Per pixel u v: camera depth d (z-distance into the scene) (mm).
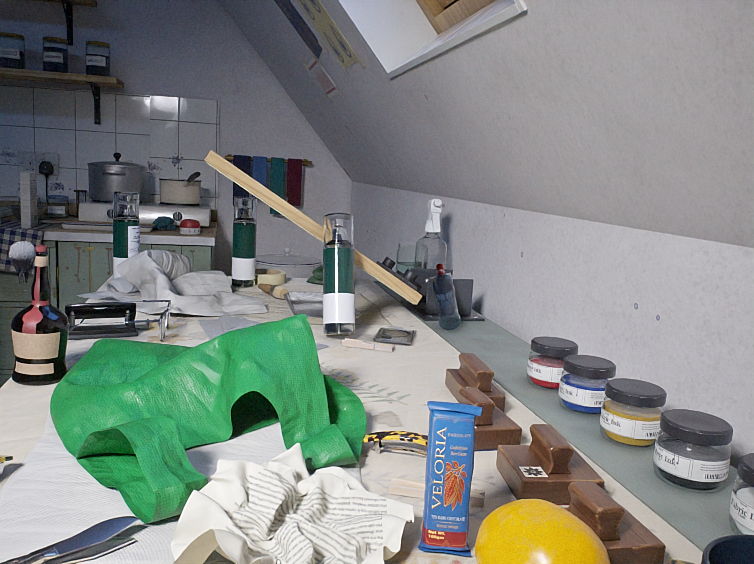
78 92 2642
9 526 494
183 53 2708
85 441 582
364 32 1361
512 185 1208
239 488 499
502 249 1336
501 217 1345
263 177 2770
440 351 1057
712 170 674
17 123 2615
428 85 1233
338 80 1838
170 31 2684
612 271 957
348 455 603
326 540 475
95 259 2207
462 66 1039
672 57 611
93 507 528
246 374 675
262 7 2057
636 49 648
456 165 1423
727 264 739
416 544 504
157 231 2324
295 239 2940
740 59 543
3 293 2166
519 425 761
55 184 2683
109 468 592
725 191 679
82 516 514
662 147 722
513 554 403
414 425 741
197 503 477
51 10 2580
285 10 1809
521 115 974
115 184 2441
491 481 616
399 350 1048
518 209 1268
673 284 826
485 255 1423
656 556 480
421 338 1132
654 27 605
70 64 2627
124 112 2691
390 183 2201
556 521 410
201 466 610
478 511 560
